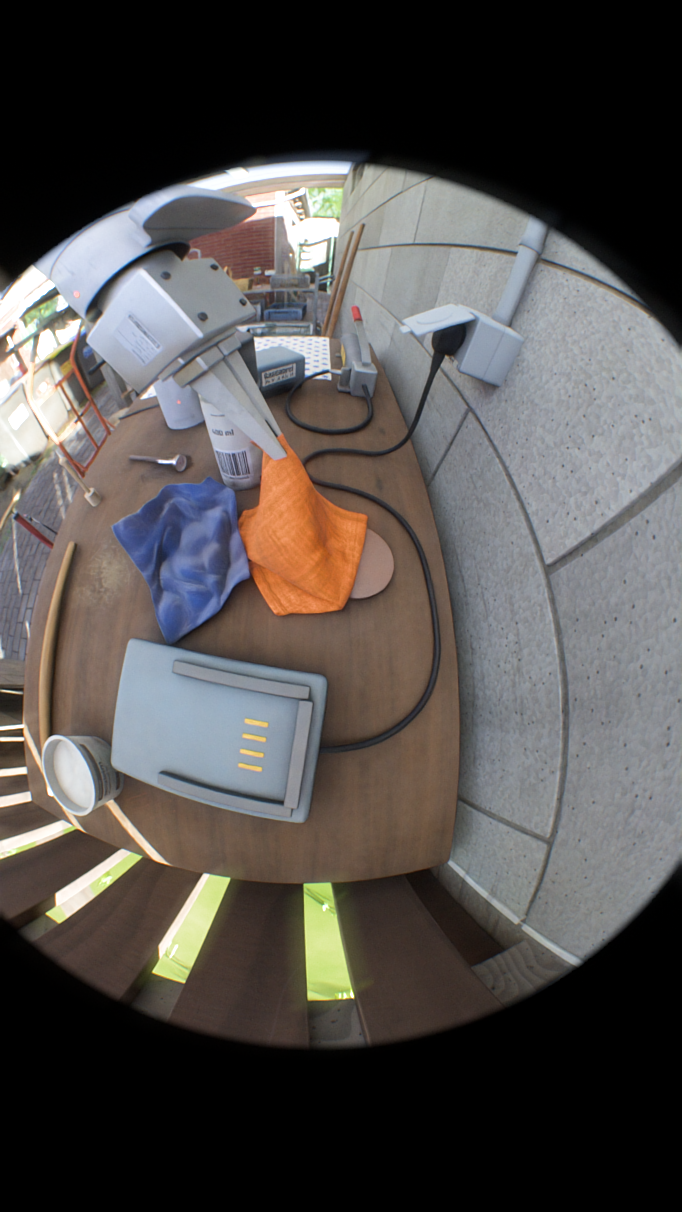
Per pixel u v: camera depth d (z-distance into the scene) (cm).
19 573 117.7
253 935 12.4
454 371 27.5
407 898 18.3
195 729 20.9
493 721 25.3
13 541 125.5
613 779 8.3
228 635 28.2
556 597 17.6
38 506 136.7
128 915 9.7
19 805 17.0
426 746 25.5
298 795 18.3
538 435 16.7
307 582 26.0
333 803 23.3
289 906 18.2
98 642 26.7
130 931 7.5
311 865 20.6
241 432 25.3
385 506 33.8
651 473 6.4
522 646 22.2
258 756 20.5
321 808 23.0
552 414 14.0
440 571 32.0
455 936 11.9
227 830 21.4
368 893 20.5
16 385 78.6
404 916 15.0
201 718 21.2
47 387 122.8
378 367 49.8
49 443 164.8
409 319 17.7
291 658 27.8
